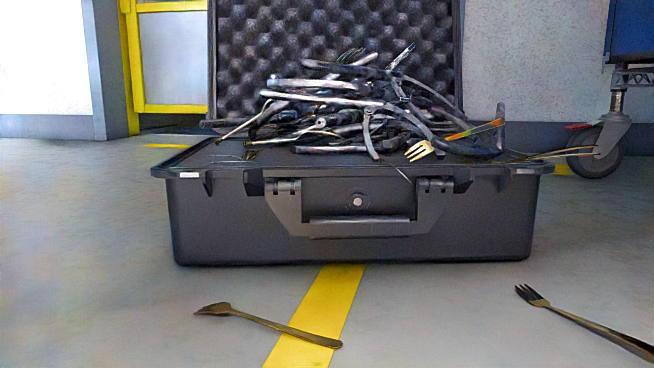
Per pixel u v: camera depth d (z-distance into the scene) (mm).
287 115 768
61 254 602
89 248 623
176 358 373
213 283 513
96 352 381
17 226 721
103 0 1757
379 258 549
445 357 373
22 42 1817
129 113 1944
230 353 379
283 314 444
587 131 1036
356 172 510
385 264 566
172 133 2061
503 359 370
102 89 1773
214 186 518
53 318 437
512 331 412
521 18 1407
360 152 622
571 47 1394
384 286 504
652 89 1369
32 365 364
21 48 1824
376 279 522
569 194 921
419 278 525
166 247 627
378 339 400
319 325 422
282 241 538
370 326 421
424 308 455
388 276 531
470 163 551
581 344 391
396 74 672
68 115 1830
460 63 850
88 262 574
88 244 639
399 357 373
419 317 437
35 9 1774
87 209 818
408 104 635
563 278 524
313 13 852
